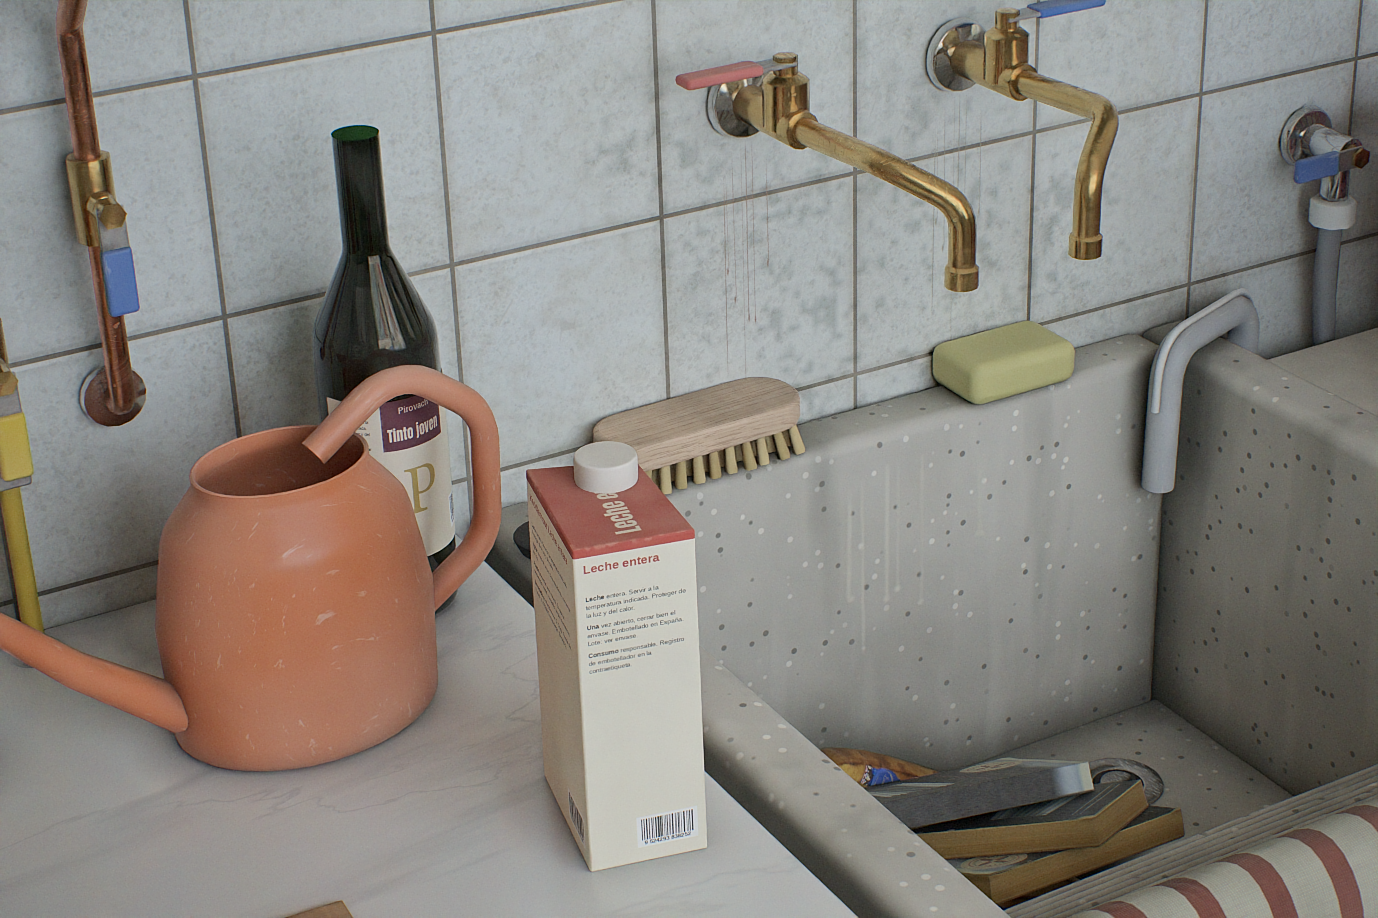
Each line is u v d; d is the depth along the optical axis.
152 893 1.265
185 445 1.519
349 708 1.356
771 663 1.749
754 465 1.671
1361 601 1.718
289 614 1.320
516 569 1.582
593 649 1.215
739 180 1.648
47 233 1.424
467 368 1.599
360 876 1.273
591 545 1.192
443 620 1.505
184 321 1.488
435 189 1.538
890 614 1.788
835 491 1.719
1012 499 1.806
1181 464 1.861
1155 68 1.791
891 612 1.788
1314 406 1.737
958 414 1.751
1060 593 1.867
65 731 1.405
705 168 1.631
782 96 1.554
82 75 1.364
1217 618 1.868
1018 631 1.860
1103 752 1.897
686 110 1.607
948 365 1.762
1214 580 1.860
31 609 1.464
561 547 1.211
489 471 1.425
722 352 1.695
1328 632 1.758
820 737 1.800
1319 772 1.806
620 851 1.270
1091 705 1.931
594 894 1.253
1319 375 1.854
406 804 1.330
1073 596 1.875
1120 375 1.813
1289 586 1.784
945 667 1.836
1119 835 1.682
